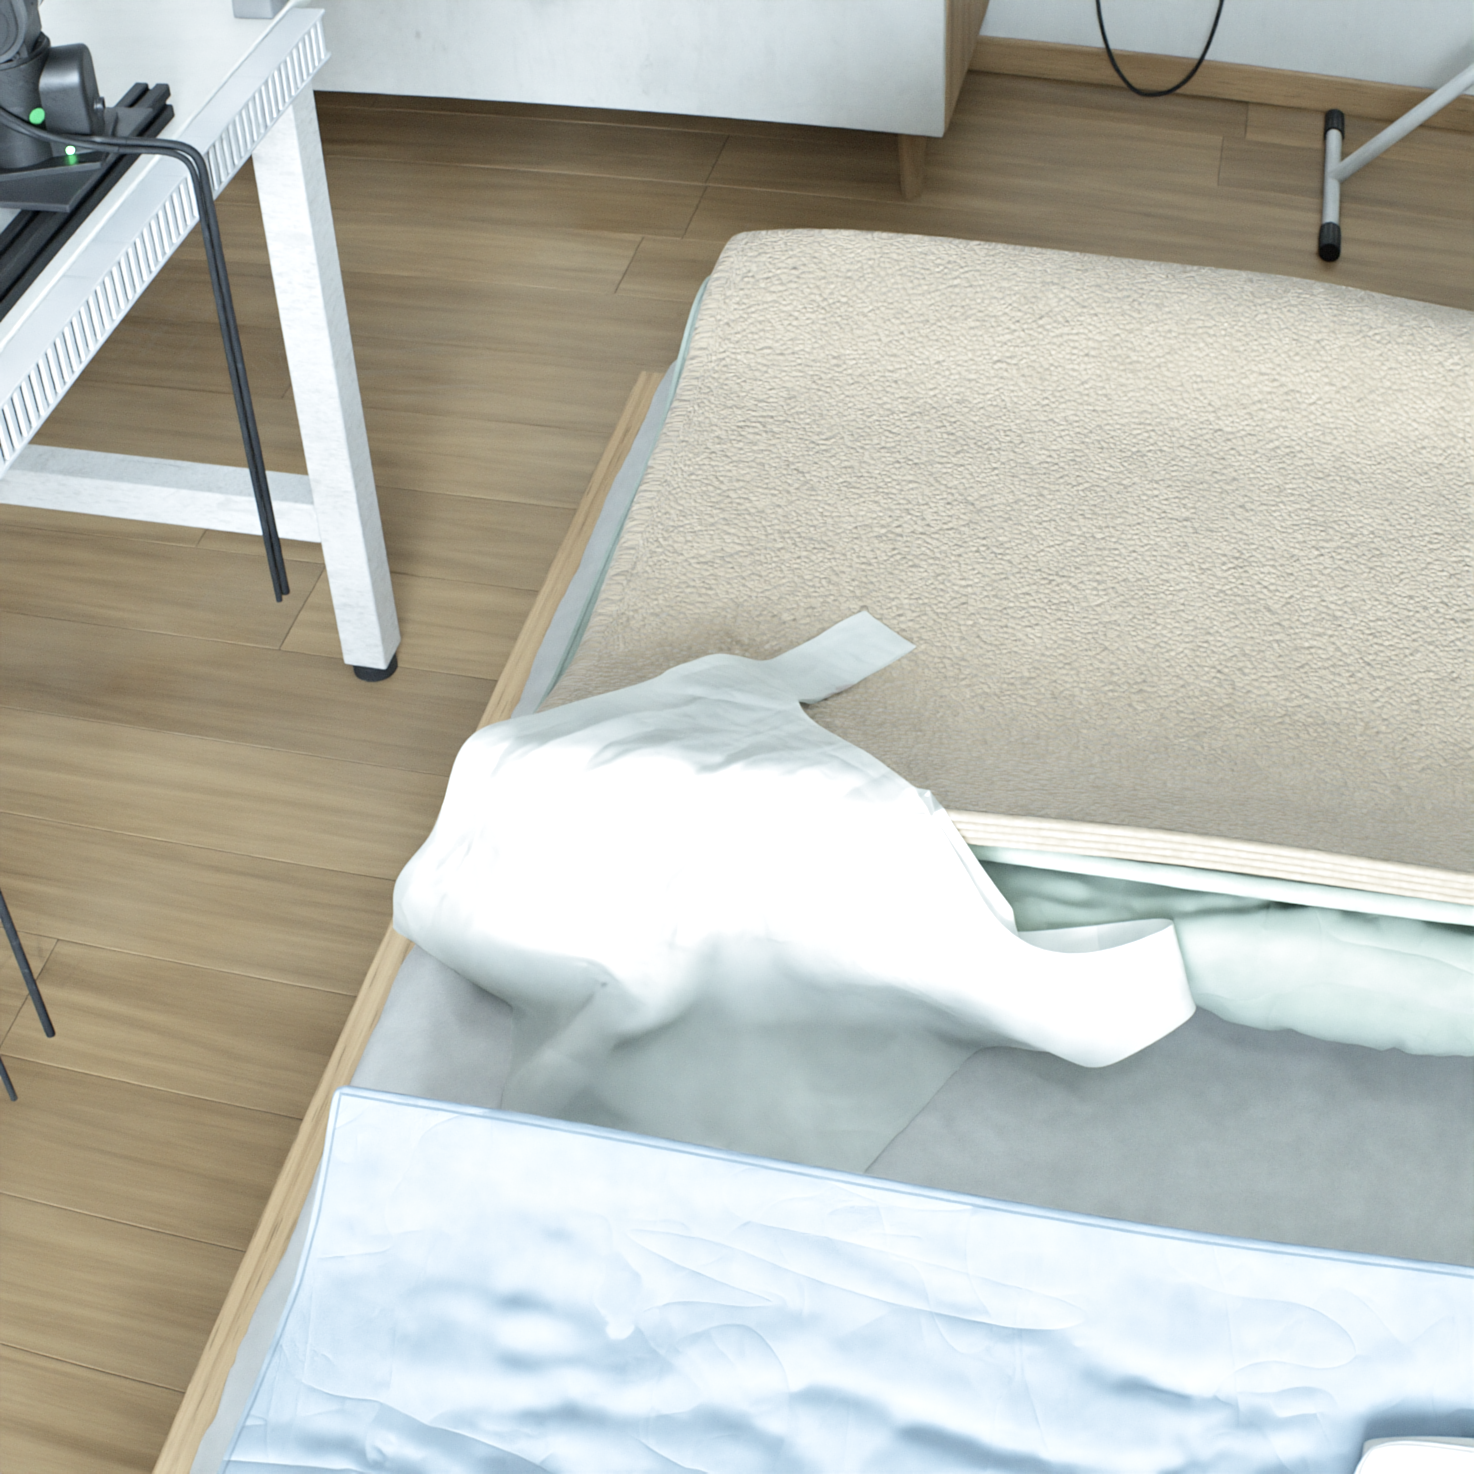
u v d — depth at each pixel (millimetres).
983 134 3083
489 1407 1072
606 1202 1119
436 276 2869
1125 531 1479
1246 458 1530
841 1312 1078
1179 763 1308
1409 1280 1045
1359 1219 1240
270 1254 1360
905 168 2928
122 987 2040
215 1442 1182
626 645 1410
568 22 2843
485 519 2506
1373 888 1188
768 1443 1051
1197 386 1567
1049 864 1254
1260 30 3069
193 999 2028
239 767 2241
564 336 2757
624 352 2727
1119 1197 1262
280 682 2329
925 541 1479
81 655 2372
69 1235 1844
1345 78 3077
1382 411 1543
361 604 2250
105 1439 1702
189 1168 1893
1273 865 1194
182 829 2183
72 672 2353
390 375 2714
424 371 2716
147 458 2244
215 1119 1930
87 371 2756
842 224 2921
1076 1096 1313
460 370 2714
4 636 2399
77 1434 1705
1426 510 1487
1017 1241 1079
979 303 1622
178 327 2815
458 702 2297
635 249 2894
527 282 2848
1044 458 1537
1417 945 1233
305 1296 1114
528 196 3002
